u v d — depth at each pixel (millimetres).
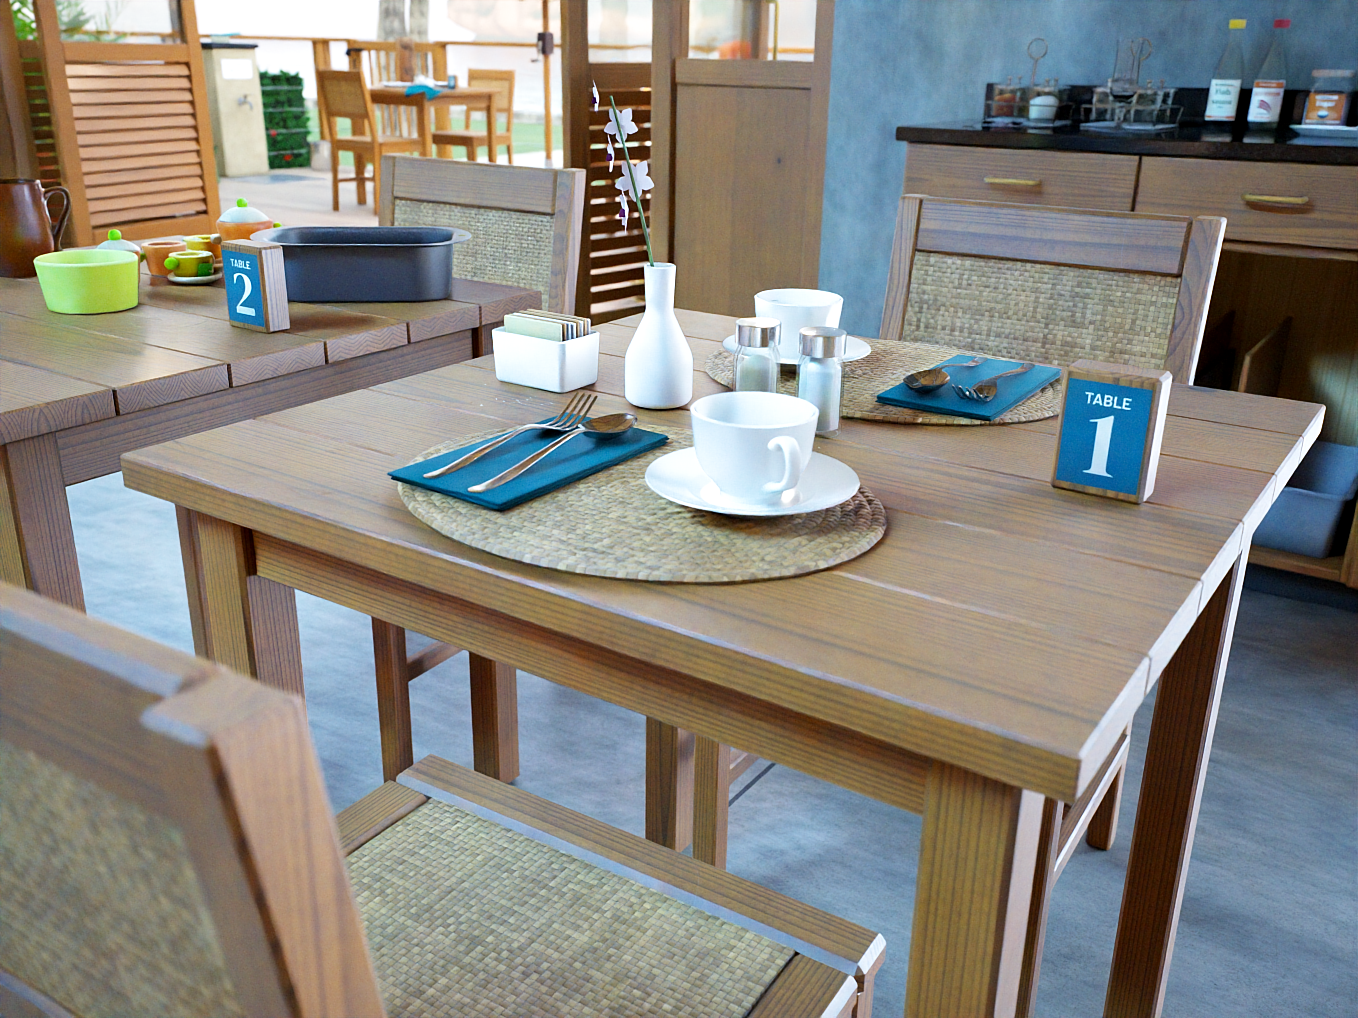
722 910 921
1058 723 600
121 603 2443
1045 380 1178
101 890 499
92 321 1395
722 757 1517
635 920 911
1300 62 2665
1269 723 2086
